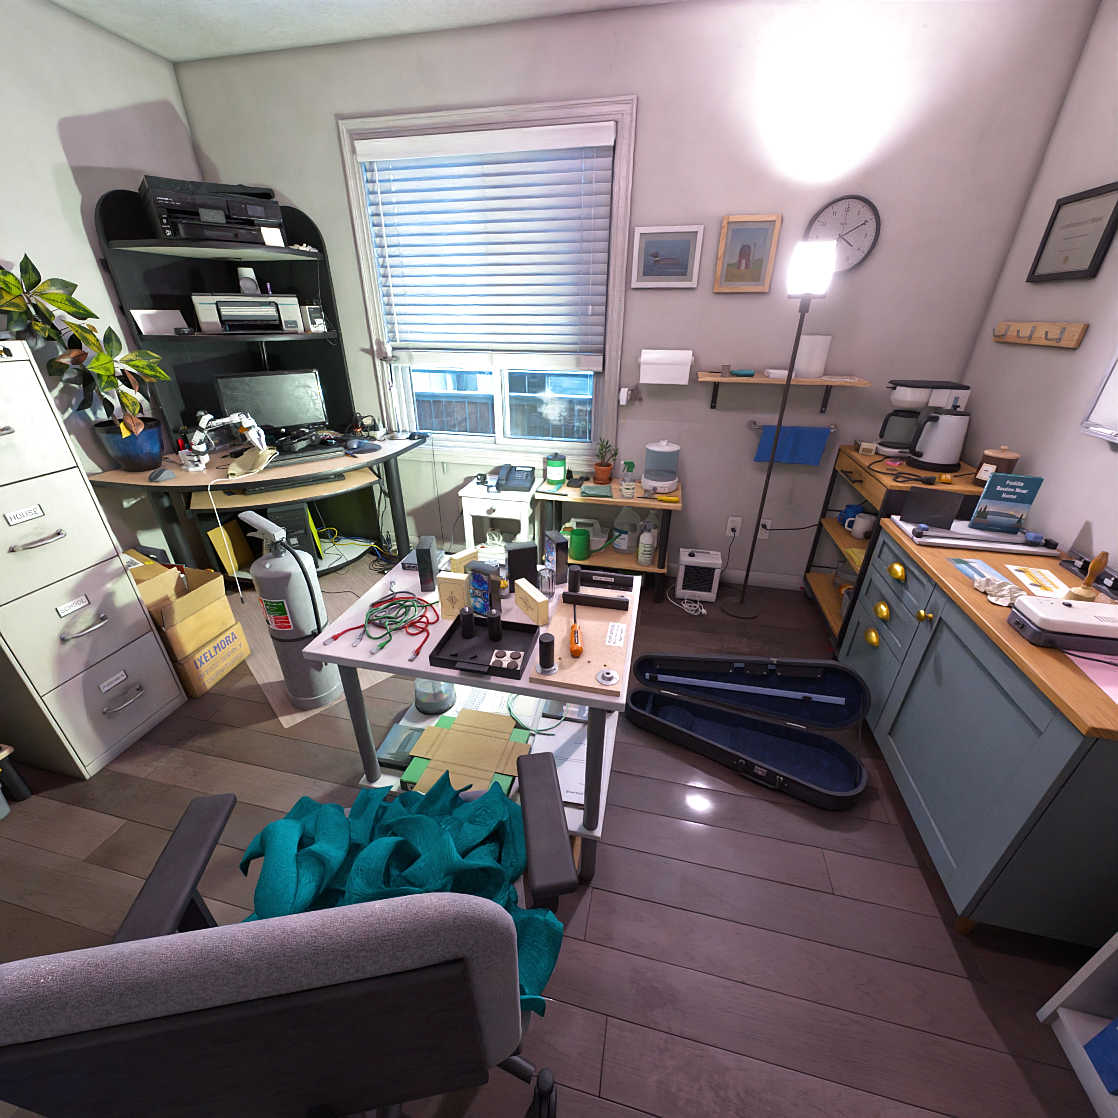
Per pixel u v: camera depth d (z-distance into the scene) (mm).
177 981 325
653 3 1807
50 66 1833
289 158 2320
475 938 364
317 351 2634
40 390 1366
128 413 2020
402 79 2085
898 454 2055
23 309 1662
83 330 1842
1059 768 915
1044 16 1618
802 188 1949
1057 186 1679
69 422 2008
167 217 1922
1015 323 1791
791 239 2029
